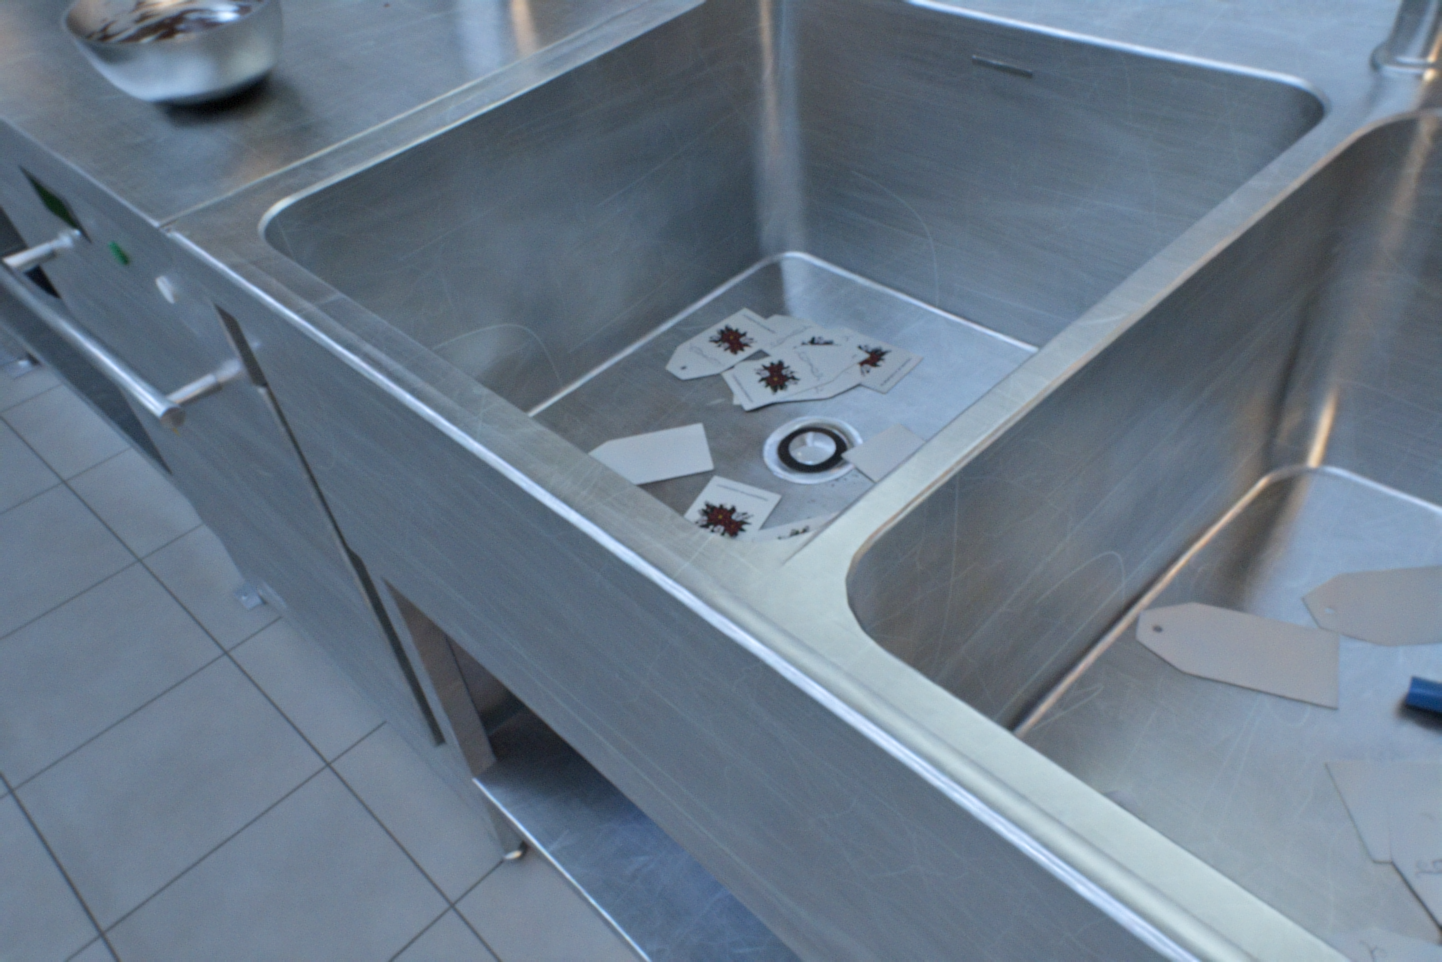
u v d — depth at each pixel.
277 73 1.011
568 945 1.358
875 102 1.063
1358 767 0.740
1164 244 0.926
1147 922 0.395
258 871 1.479
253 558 1.506
